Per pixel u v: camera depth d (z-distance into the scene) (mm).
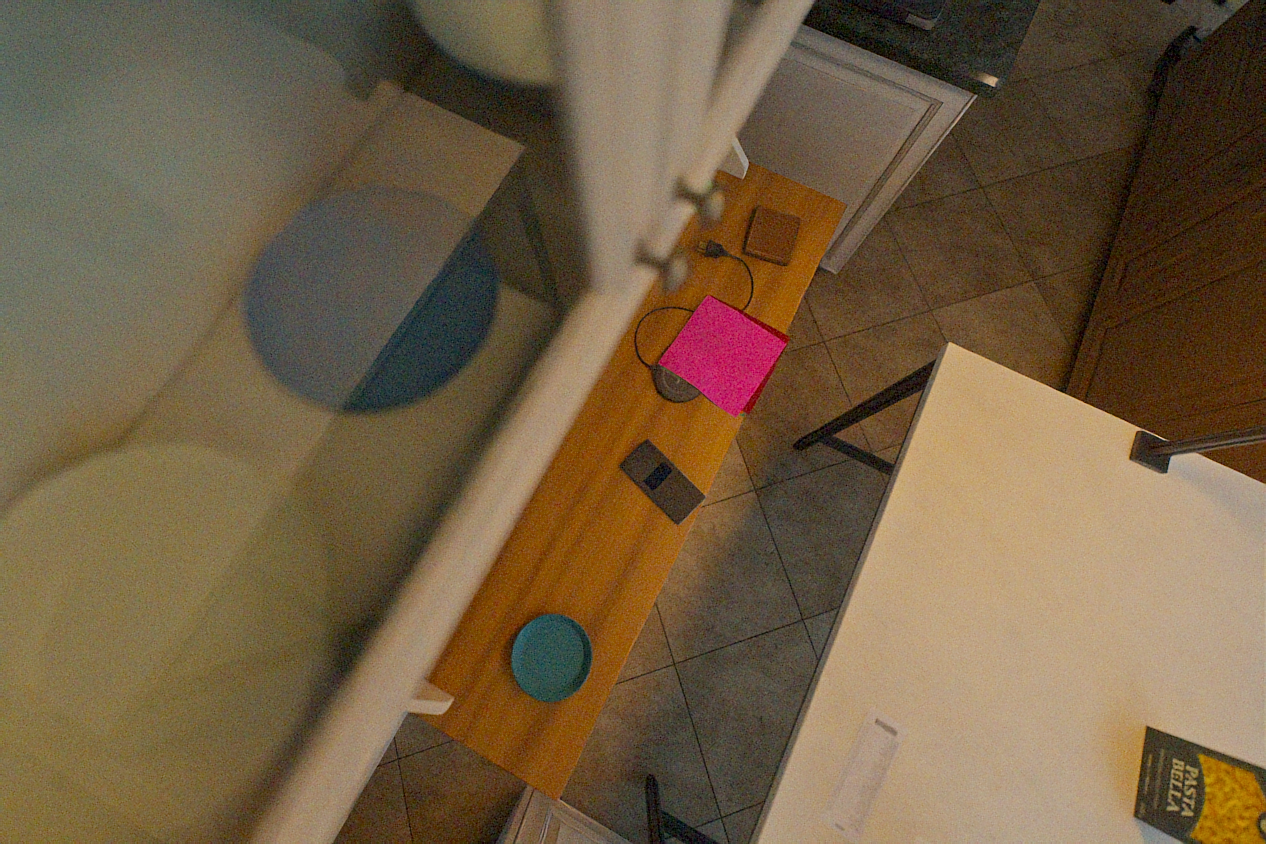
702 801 1503
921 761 753
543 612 820
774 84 1297
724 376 919
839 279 1937
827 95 1256
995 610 807
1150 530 842
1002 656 791
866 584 814
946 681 781
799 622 1630
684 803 1501
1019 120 2134
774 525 1705
